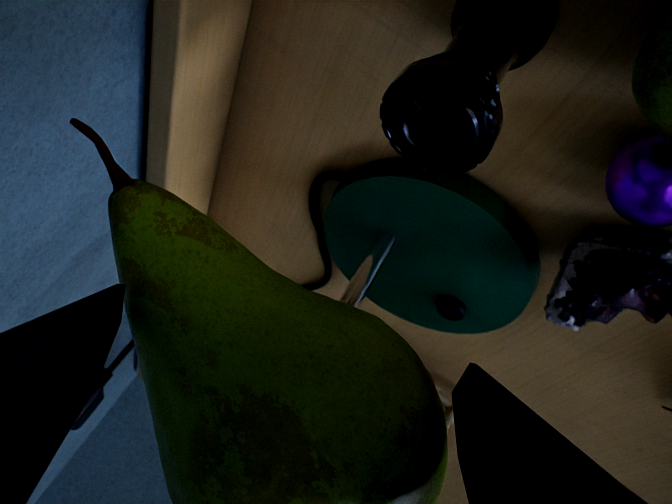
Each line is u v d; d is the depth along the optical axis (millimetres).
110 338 111
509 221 339
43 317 92
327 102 355
